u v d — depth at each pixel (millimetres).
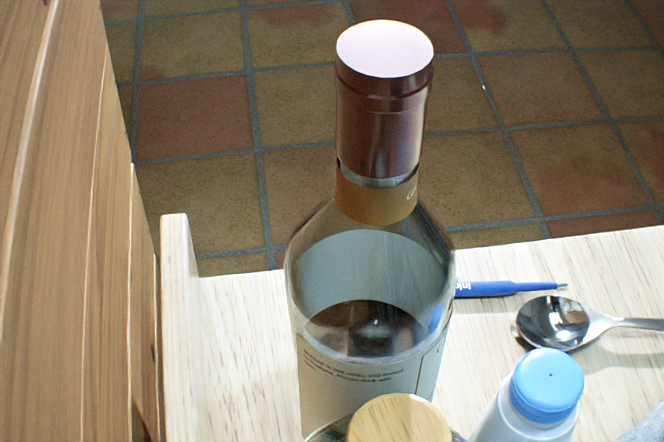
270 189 1861
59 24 388
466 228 1796
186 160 1920
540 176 1902
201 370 497
